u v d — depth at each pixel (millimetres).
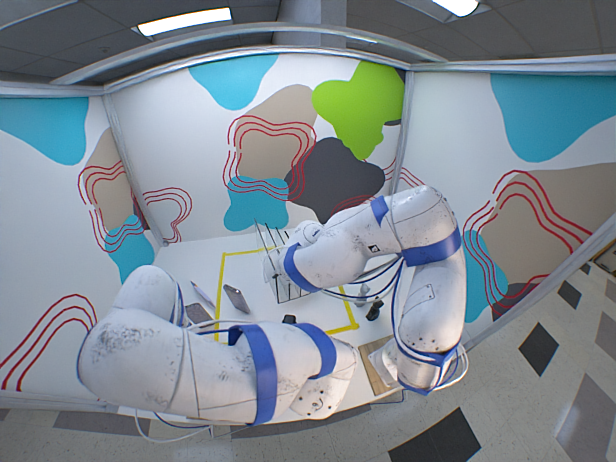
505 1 527
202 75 490
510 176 332
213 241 926
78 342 252
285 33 1198
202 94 536
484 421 558
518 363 767
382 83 634
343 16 500
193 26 1360
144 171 638
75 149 307
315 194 922
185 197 776
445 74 440
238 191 828
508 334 985
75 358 228
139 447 456
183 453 502
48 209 234
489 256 434
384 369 403
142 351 74
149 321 96
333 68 576
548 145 211
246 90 575
